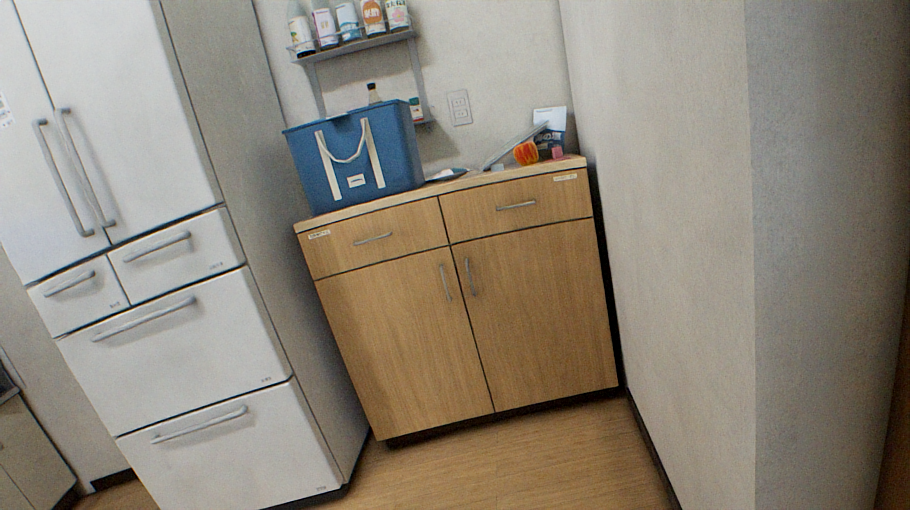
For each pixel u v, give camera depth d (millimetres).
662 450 1605
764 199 555
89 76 823
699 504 1247
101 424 1970
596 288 1836
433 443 2037
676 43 624
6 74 730
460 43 1585
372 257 1568
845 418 769
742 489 874
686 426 1191
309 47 1381
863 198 575
